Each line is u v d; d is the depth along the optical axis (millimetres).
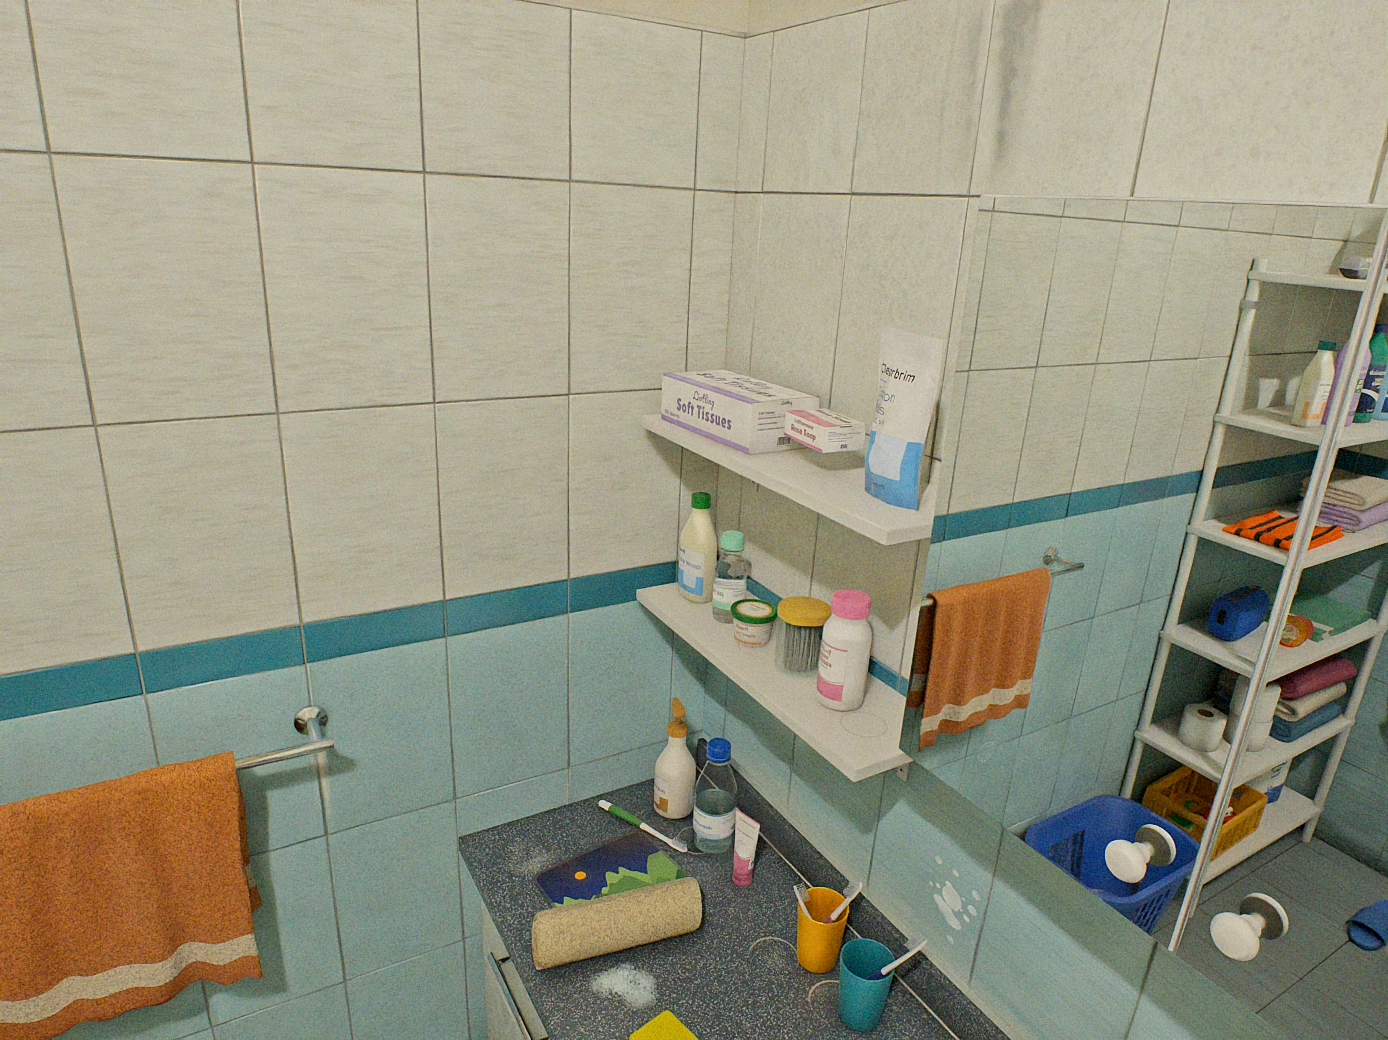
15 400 976
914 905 1208
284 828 1308
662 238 1318
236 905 1209
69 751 1121
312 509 1183
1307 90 669
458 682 1381
